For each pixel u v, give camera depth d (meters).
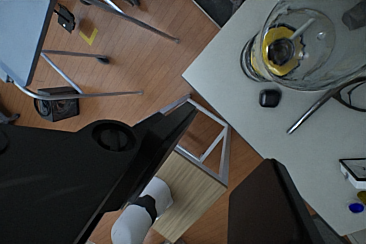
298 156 0.507
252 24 0.439
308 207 1.391
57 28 1.587
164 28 1.295
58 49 1.660
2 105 2.217
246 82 0.487
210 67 0.504
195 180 0.629
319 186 0.516
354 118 0.436
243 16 0.440
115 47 1.468
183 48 1.298
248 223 0.056
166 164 0.646
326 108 0.448
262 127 0.512
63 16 1.272
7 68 0.726
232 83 0.499
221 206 1.655
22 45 0.668
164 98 1.478
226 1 1.085
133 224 0.499
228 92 0.511
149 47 1.377
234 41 0.464
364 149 0.450
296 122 0.472
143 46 1.389
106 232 2.408
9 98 2.128
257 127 0.517
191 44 1.272
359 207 0.487
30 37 0.643
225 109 0.529
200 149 1.528
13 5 0.621
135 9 1.316
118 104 1.648
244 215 0.061
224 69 0.494
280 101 0.475
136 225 0.502
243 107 0.511
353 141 0.452
